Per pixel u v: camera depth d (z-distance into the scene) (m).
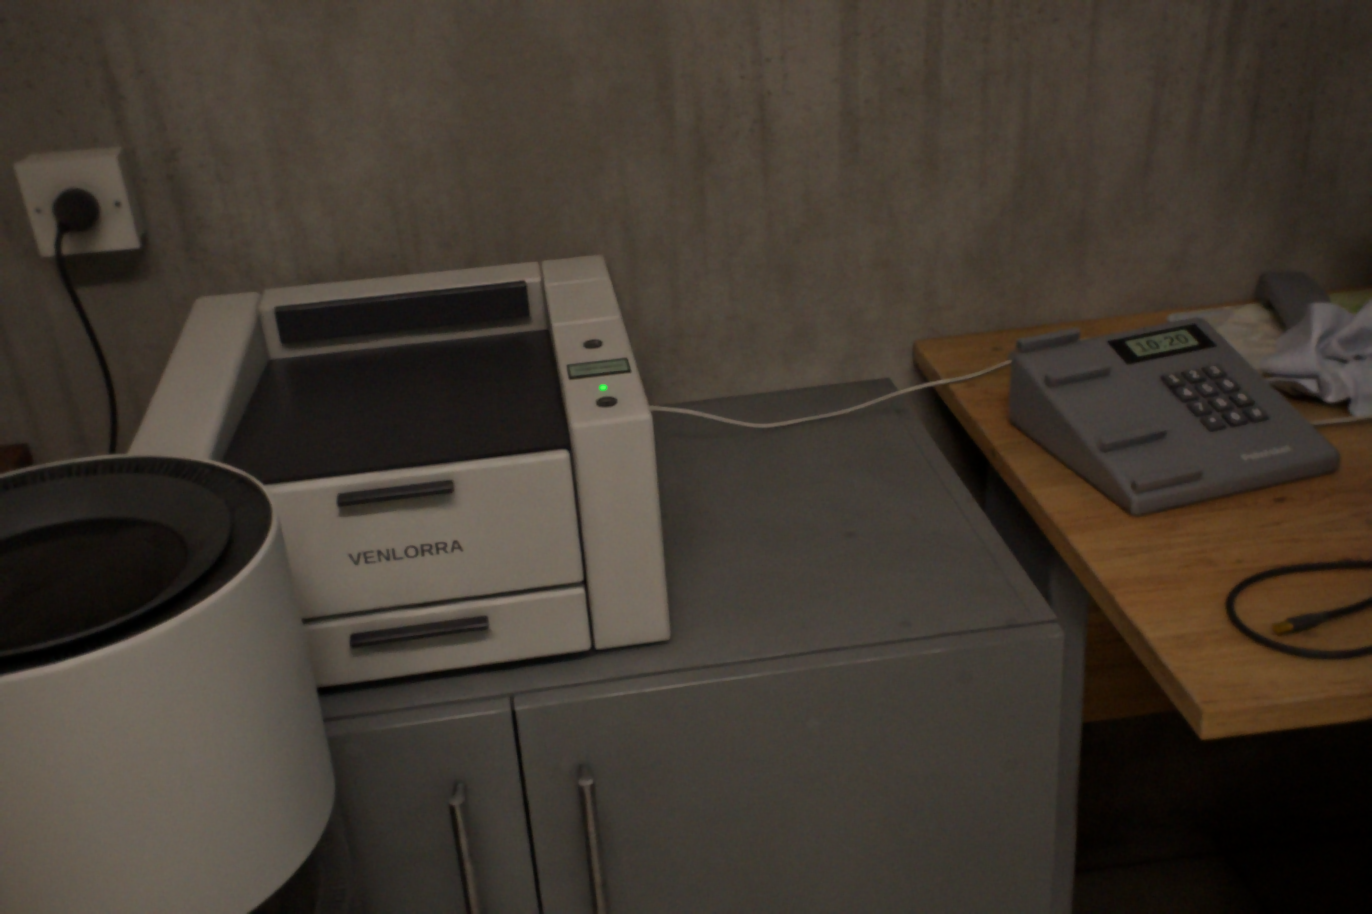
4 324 1.420
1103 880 1.855
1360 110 1.508
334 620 1.079
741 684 1.103
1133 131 1.485
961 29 1.416
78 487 0.882
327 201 1.407
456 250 1.444
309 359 1.317
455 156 1.404
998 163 1.480
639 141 1.421
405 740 1.084
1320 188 1.540
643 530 1.090
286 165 1.387
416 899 1.150
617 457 1.061
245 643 0.774
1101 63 1.449
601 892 1.116
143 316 1.433
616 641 1.130
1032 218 1.511
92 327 1.292
